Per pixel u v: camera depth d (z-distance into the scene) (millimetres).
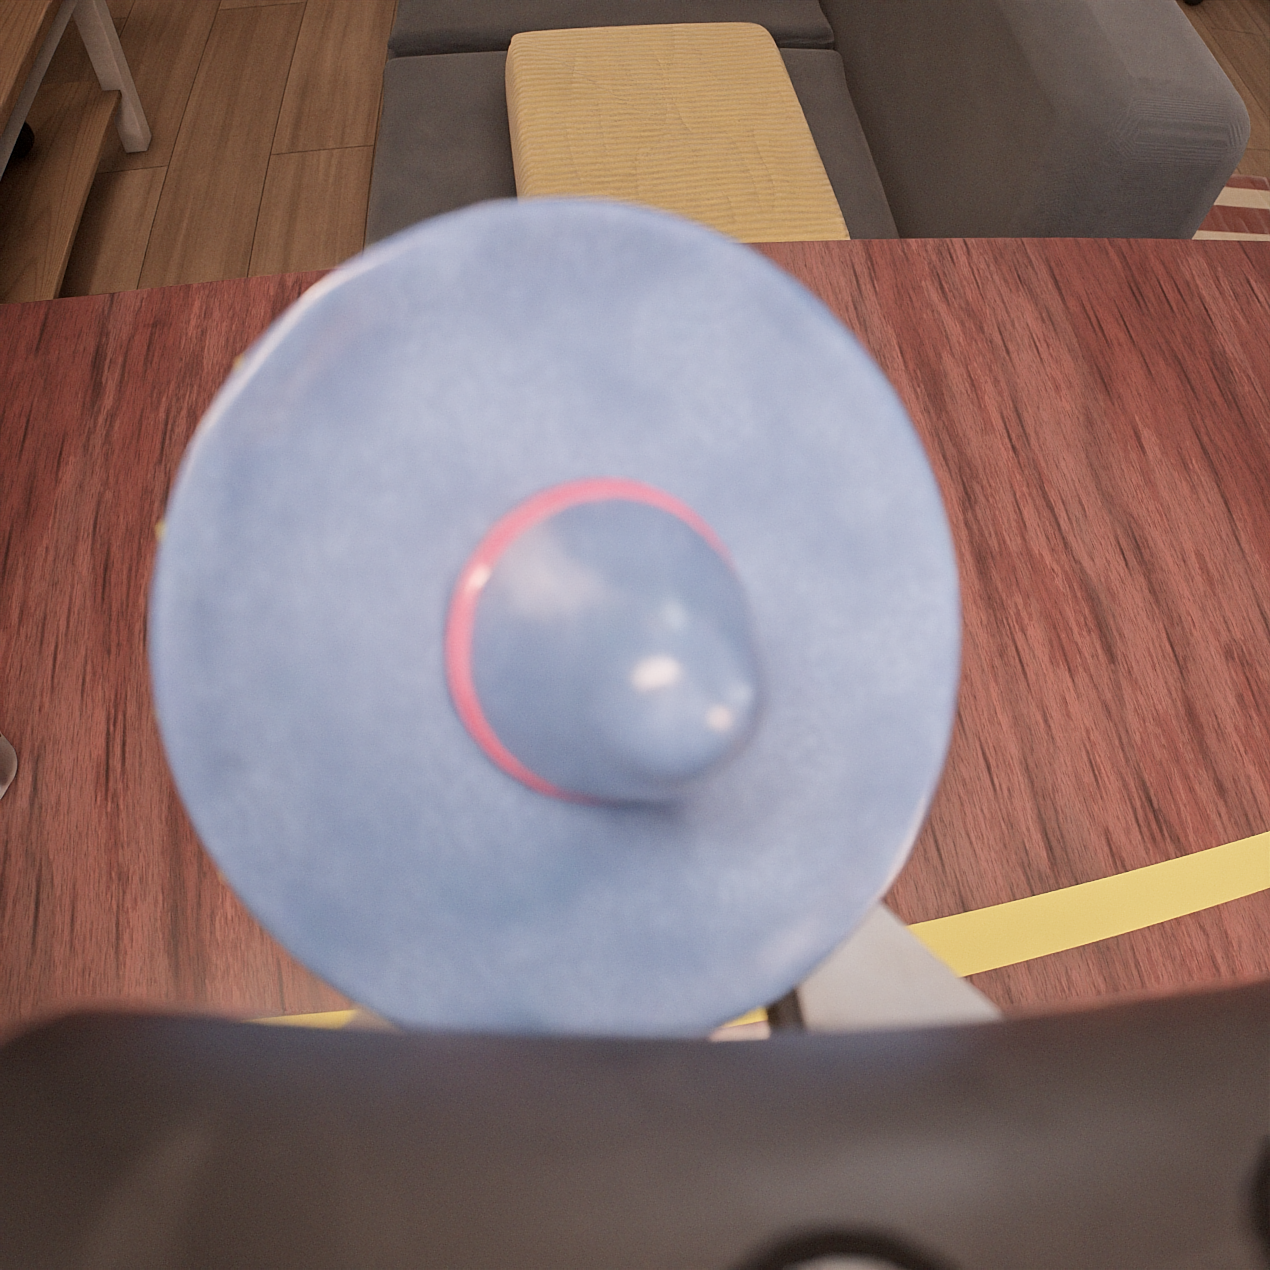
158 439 411
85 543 376
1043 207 925
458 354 73
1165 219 944
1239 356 625
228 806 60
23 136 1217
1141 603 511
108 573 373
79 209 1235
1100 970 408
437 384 72
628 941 78
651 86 1101
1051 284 613
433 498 72
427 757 70
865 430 94
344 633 67
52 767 327
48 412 399
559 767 64
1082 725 467
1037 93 895
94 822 322
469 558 73
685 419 84
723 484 86
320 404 66
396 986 66
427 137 1095
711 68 1144
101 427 405
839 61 1355
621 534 69
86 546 375
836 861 89
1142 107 841
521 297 75
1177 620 511
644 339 82
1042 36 890
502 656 64
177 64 1603
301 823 64
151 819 331
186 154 1503
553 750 62
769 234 1024
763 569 88
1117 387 583
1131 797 454
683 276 83
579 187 991
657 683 56
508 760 70
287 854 63
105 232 1379
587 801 74
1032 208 935
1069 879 427
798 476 90
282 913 61
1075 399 570
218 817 60
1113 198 900
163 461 407
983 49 986
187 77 1592
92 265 1343
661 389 83
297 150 1570
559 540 69
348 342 67
